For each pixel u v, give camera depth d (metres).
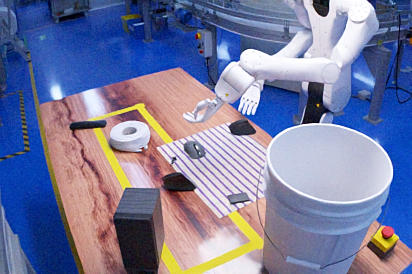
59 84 4.083
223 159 1.370
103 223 1.096
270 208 0.806
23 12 8.822
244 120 1.477
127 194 0.909
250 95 1.593
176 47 4.975
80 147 1.473
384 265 0.886
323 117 1.606
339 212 0.663
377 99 2.972
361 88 3.716
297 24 2.597
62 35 6.039
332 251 0.737
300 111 3.070
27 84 4.168
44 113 1.753
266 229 0.870
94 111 1.744
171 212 1.138
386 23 2.689
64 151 1.450
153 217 0.841
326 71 1.208
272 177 0.758
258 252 0.982
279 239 0.801
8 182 2.506
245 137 1.494
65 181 1.278
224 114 1.669
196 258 0.974
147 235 0.831
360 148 0.859
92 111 1.745
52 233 2.074
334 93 1.512
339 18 1.329
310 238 0.726
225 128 1.559
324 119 1.615
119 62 4.578
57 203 2.316
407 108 3.308
